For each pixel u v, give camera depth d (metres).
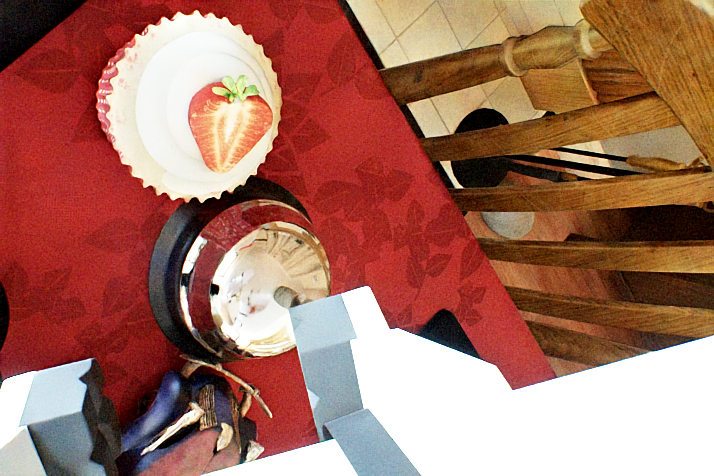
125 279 0.326
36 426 0.116
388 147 0.389
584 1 0.422
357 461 0.081
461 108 1.354
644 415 0.081
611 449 0.078
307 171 0.365
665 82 0.461
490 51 0.518
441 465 0.080
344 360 0.122
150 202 0.326
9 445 0.112
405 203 0.401
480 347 0.451
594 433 0.080
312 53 0.356
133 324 0.331
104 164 0.312
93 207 0.313
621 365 0.090
